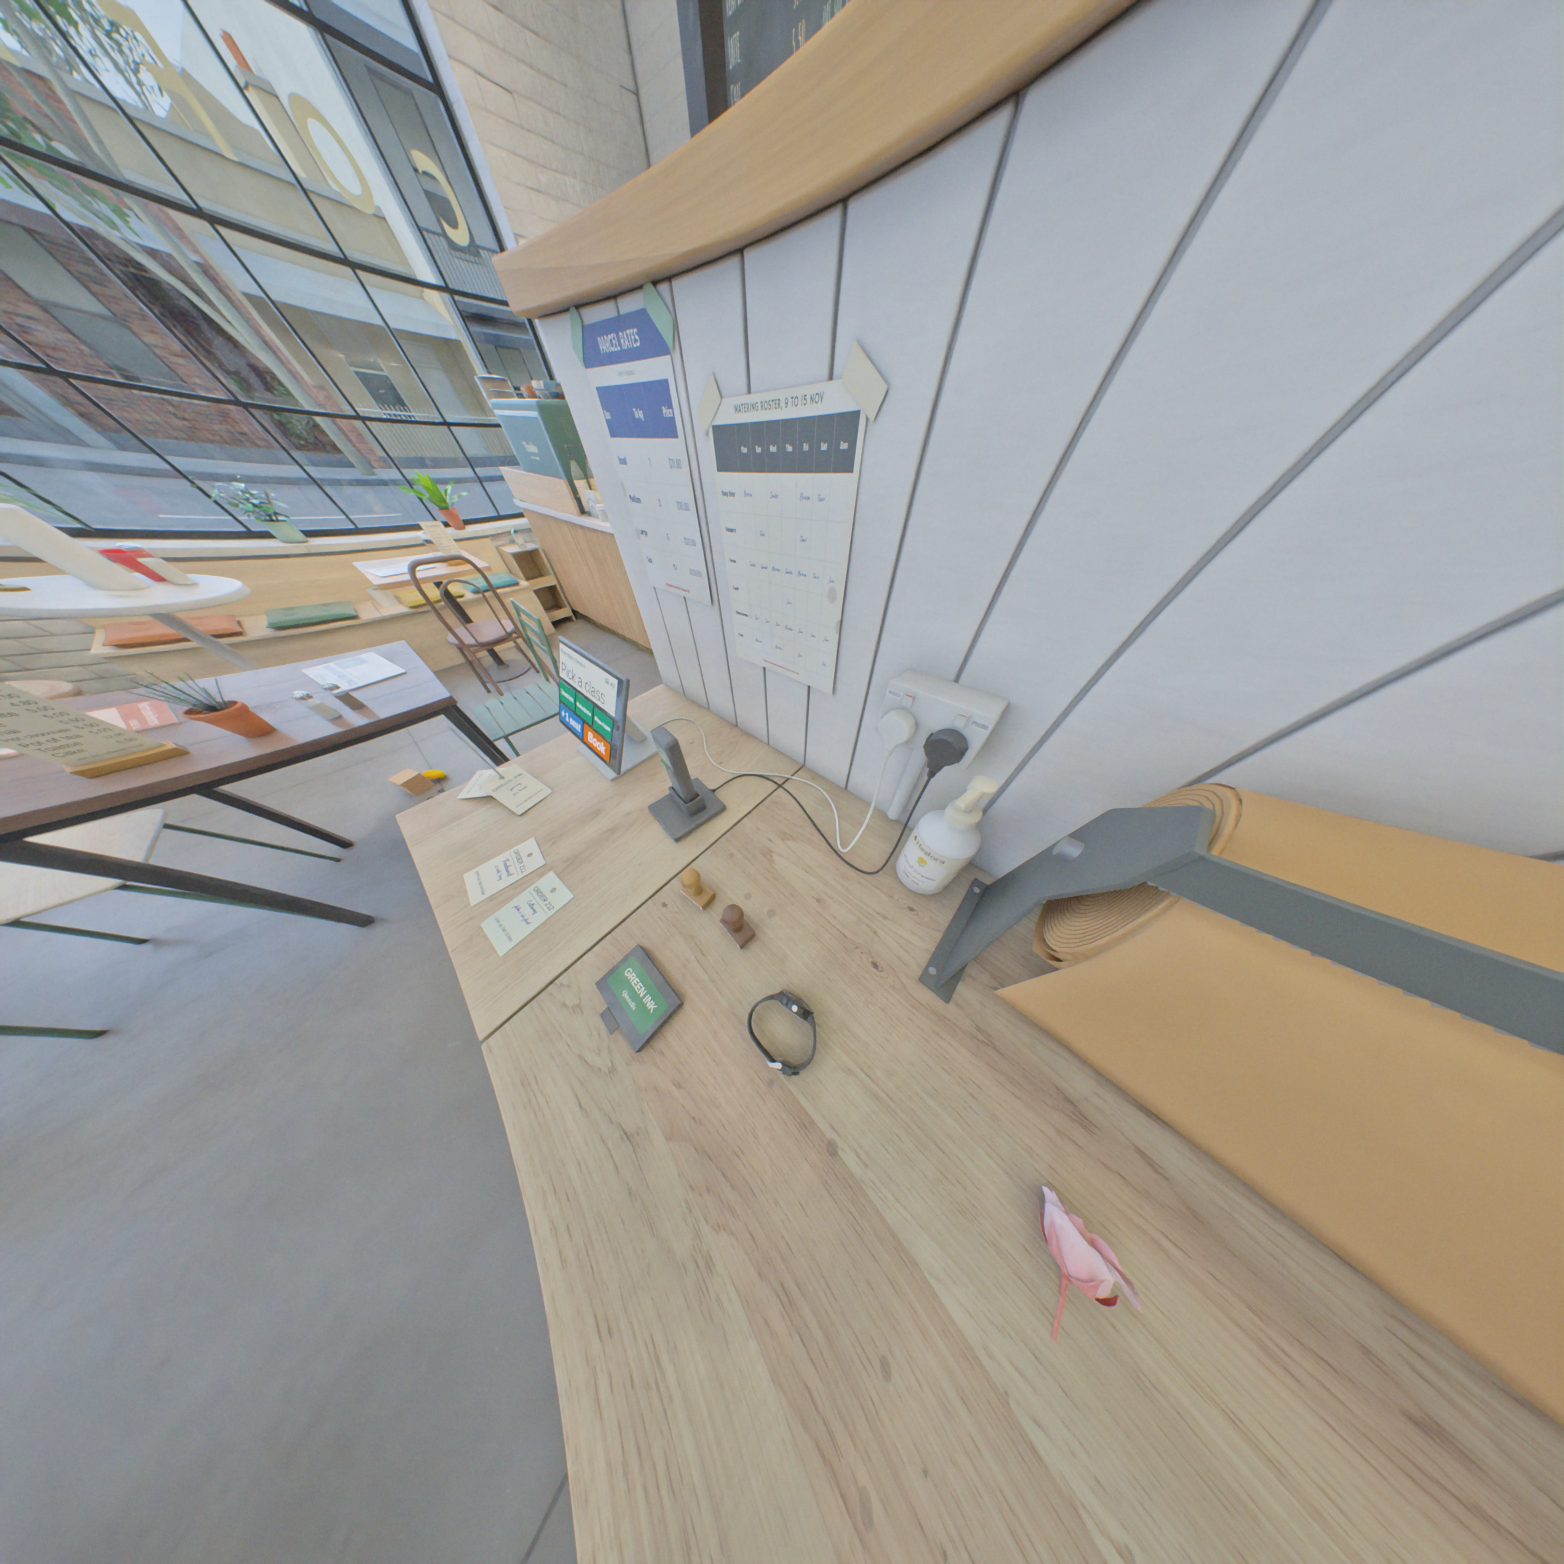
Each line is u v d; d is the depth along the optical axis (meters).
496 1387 0.782
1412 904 0.163
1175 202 0.185
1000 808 0.404
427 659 2.820
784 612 0.452
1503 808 0.222
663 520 0.513
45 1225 1.021
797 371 0.300
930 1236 0.281
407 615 2.639
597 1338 0.267
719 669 0.650
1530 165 0.159
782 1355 0.257
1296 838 0.179
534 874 0.513
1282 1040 0.174
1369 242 0.171
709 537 0.475
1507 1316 0.192
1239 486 0.203
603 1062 0.358
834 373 0.284
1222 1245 0.286
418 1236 0.901
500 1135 0.985
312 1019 1.219
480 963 0.433
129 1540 0.784
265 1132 1.056
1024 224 0.207
